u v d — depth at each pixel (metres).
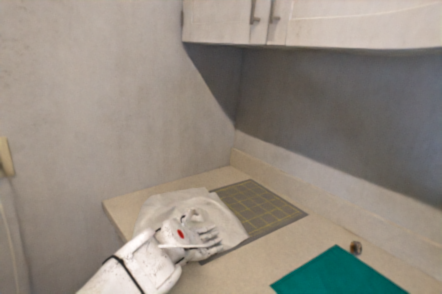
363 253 0.753
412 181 0.706
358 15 0.456
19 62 0.661
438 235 0.693
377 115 0.745
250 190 1.042
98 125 0.827
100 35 0.752
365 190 0.804
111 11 0.750
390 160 0.737
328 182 0.896
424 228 0.708
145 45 0.841
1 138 0.682
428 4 0.395
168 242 0.463
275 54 0.982
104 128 0.841
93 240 0.943
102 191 0.905
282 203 0.970
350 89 0.791
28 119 0.707
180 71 0.948
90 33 0.734
